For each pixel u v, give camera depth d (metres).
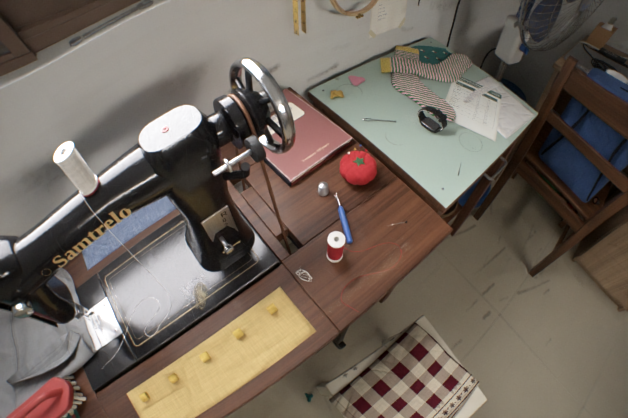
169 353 0.429
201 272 0.488
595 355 1.048
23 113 0.359
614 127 0.635
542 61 1.355
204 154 0.329
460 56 0.867
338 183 0.582
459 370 0.683
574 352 1.065
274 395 1.054
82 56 0.374
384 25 0.792
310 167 0.582
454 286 1.259
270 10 0.556
